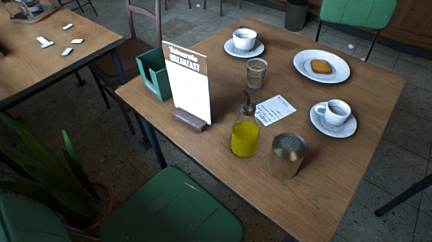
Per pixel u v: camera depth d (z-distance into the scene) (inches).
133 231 27.16
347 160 20.18
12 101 28.35
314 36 93.90
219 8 115.07
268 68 29.80
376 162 52.42
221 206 29.66
